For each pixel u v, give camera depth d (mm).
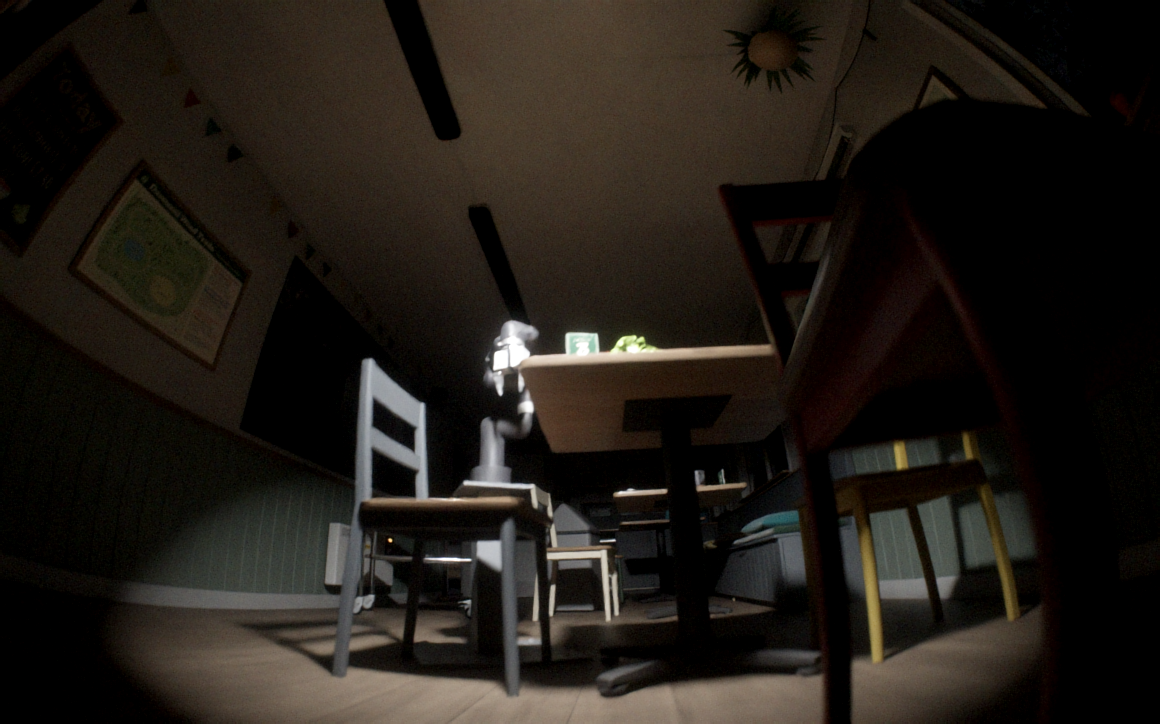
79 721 220
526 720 641
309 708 587
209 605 1655
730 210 663
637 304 3804
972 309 143
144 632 833
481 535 1309
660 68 1891
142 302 1514
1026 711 286
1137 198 135
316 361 2852
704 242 3094
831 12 1515
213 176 1896
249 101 1832
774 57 1548
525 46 1772
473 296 3625
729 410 1271
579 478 6837
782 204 665
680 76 1929
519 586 5400
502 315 3899
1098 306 263
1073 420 104
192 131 1690
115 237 1341
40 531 915
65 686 291
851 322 290
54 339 1086
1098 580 80
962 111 144
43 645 390
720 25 1657
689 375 1044
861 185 188
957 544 1368
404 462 1334
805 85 1920
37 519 916
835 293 264
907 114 160
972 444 961
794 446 3122
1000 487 1170
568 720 641
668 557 5646
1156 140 111
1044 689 80
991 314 134
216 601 1706
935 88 1175
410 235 2933
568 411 1233
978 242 142
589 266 3328
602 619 2418
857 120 1770
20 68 567
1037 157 148
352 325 3343
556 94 2028
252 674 729
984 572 1192
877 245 220
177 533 1591
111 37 982
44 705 195
